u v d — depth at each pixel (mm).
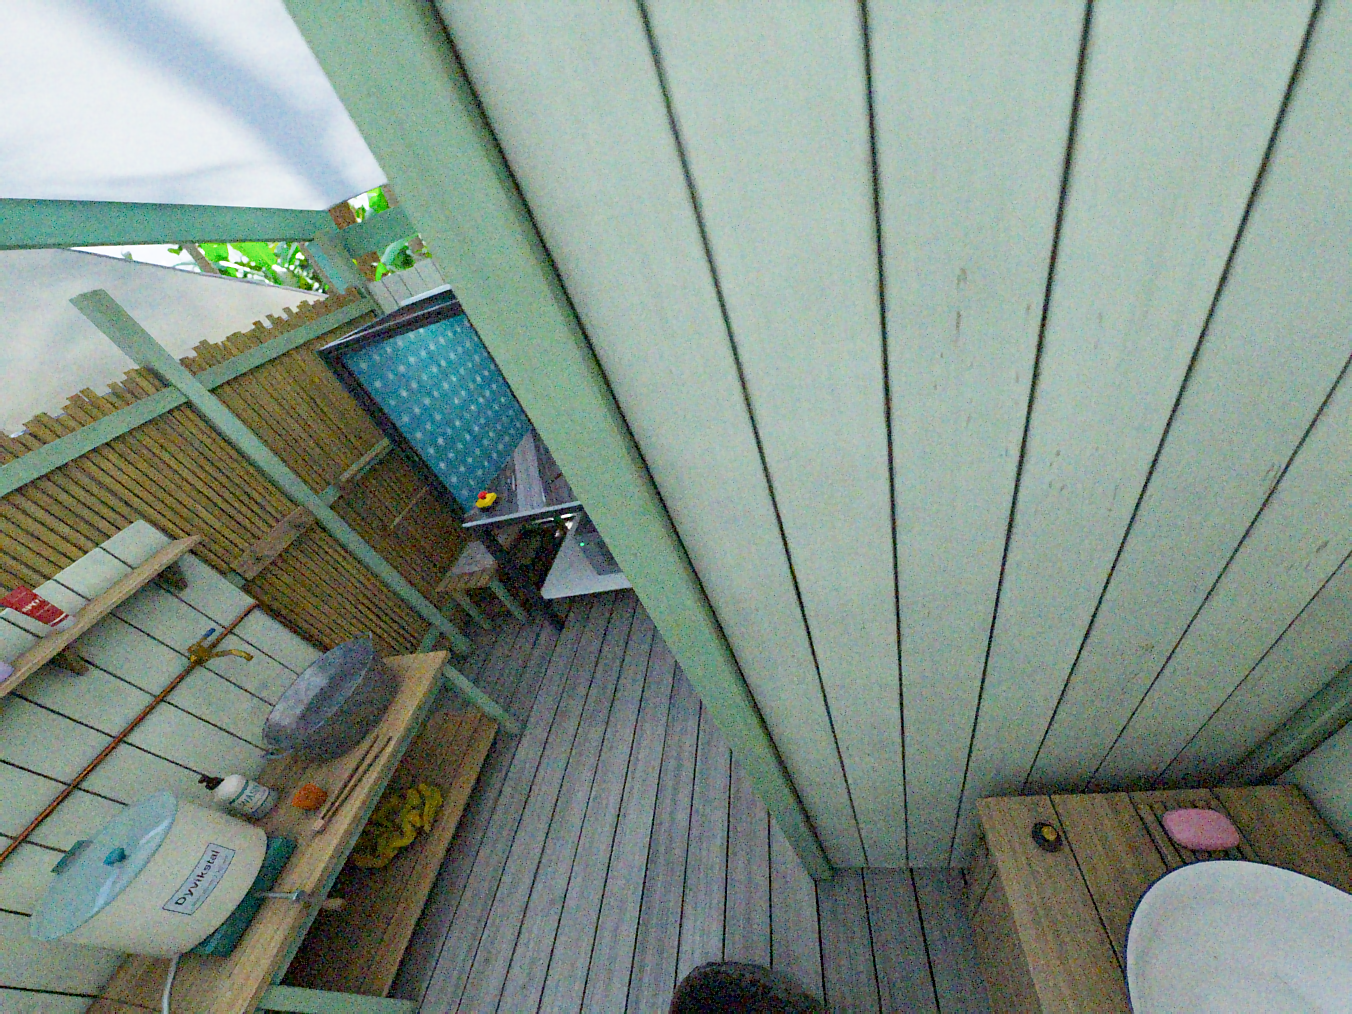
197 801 1407
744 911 1402
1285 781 724
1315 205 271
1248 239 286
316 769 1515
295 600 1830
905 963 1218
